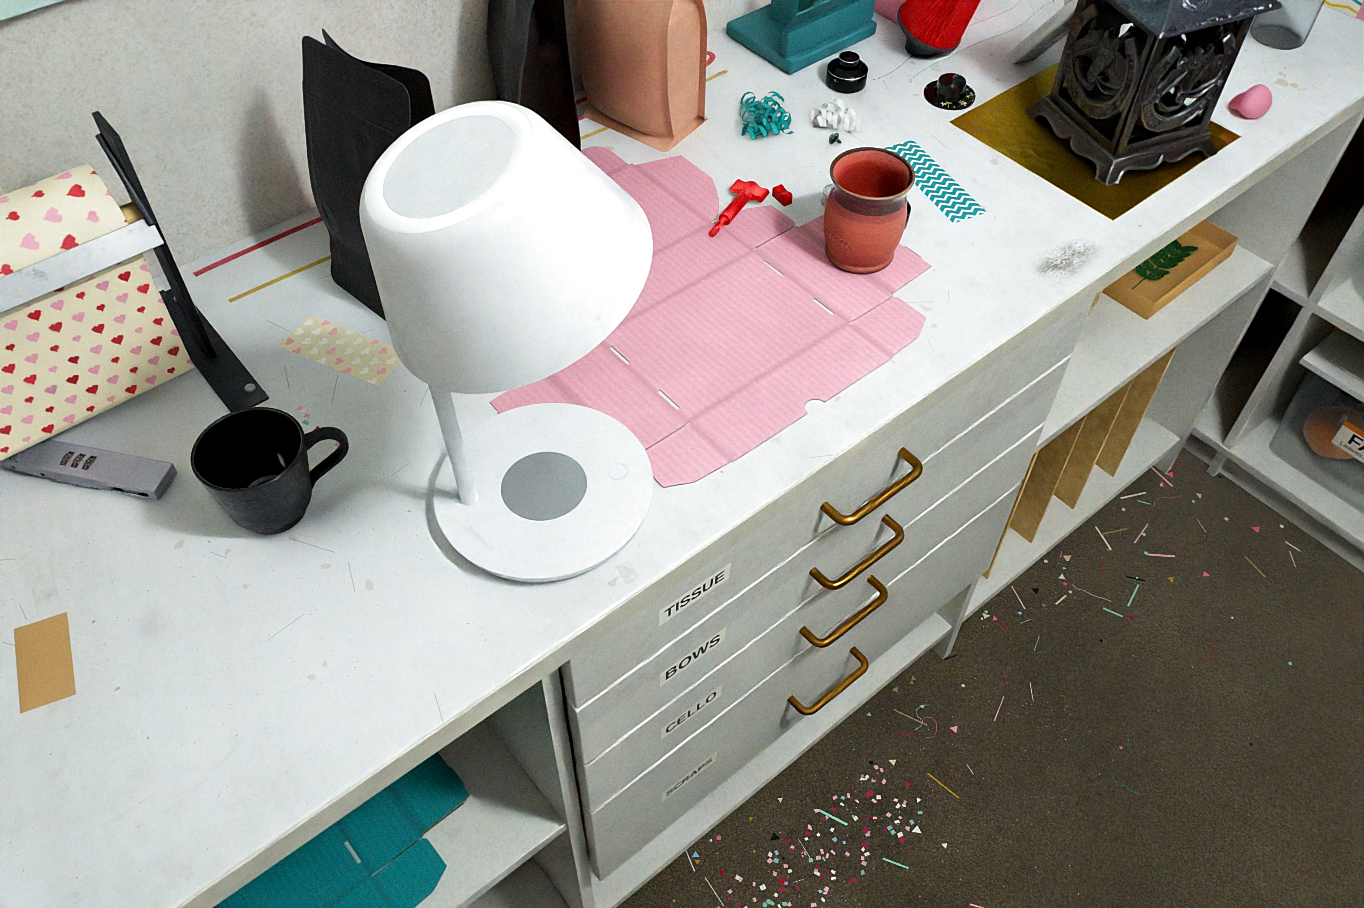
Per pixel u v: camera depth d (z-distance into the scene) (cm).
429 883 118.8
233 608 91.0
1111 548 205.0
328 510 97.4
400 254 68.3
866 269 116.6
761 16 146.6
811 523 111.1
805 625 128.4
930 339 111.4
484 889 119.9
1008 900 164.7
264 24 107.9
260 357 109.1
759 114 134.4
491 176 68.3
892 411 105.3
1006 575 189.1
